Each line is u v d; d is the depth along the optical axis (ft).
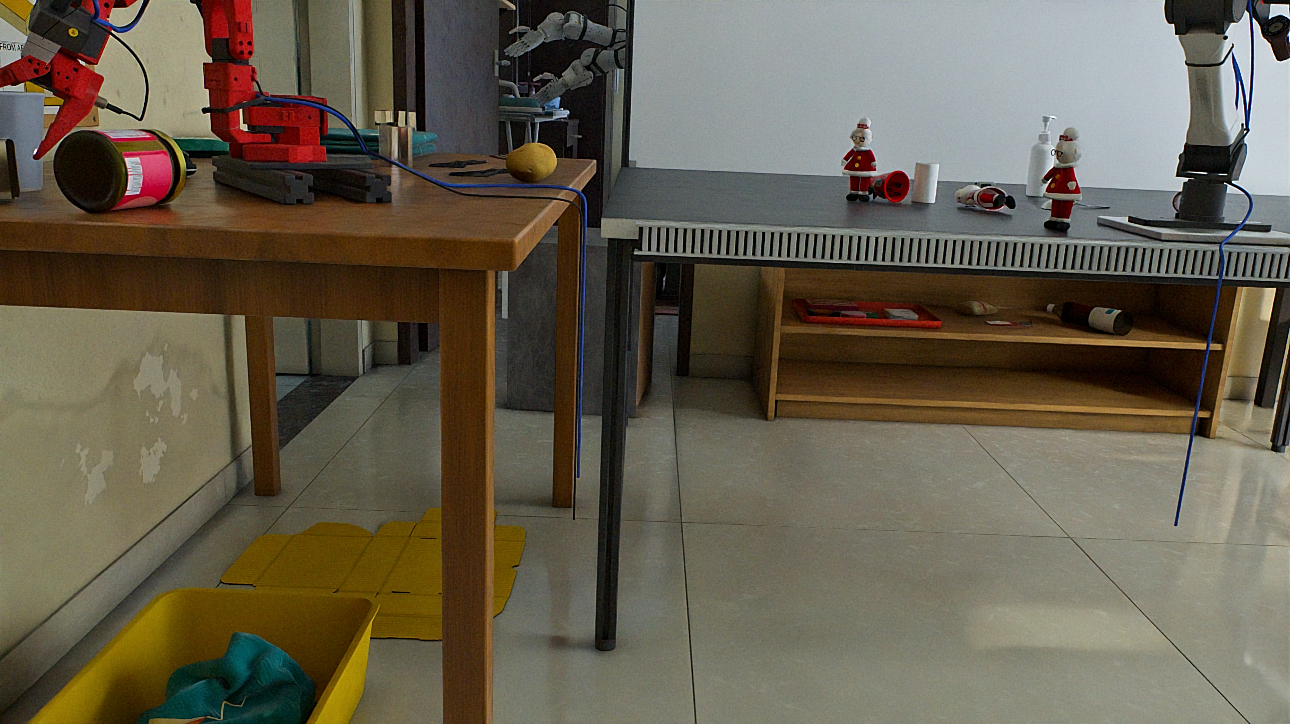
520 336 9.452
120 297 3.010
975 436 9.438
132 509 5.865
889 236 4.789
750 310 10.910
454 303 2.978
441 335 3.002
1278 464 9.029
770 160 8.819
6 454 4.672
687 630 5.712
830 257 4.824
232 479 7.242
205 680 4.316
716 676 5.263
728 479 8.063
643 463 8.336
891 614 6.000
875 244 4.811
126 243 2.840
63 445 5.133
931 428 9.621
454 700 3.297
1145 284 10.766
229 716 4.301
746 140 8.776
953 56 8.621
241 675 4.309
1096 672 5.466
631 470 8.164
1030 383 10.408
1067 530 7.355
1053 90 8.697
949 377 10.502
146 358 5.951
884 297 10.790
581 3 19.948
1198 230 5.093
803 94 8.686
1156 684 5.375
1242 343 11.017
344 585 6.033
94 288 3.004
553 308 9.352
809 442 9.054
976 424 9.790
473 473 3.107
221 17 3.634
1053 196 5.174
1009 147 8.810
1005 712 5.059
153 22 5.874
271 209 3.288
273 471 7.279
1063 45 8.607
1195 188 5.192
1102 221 5.584
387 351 10.983
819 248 4.803
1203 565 6.868
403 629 5.567
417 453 8.332
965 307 10.319
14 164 3.157
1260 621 6.118
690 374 11.057
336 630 4.985
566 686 5.113
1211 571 6.780
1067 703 5.161
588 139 20.585
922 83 8.673
